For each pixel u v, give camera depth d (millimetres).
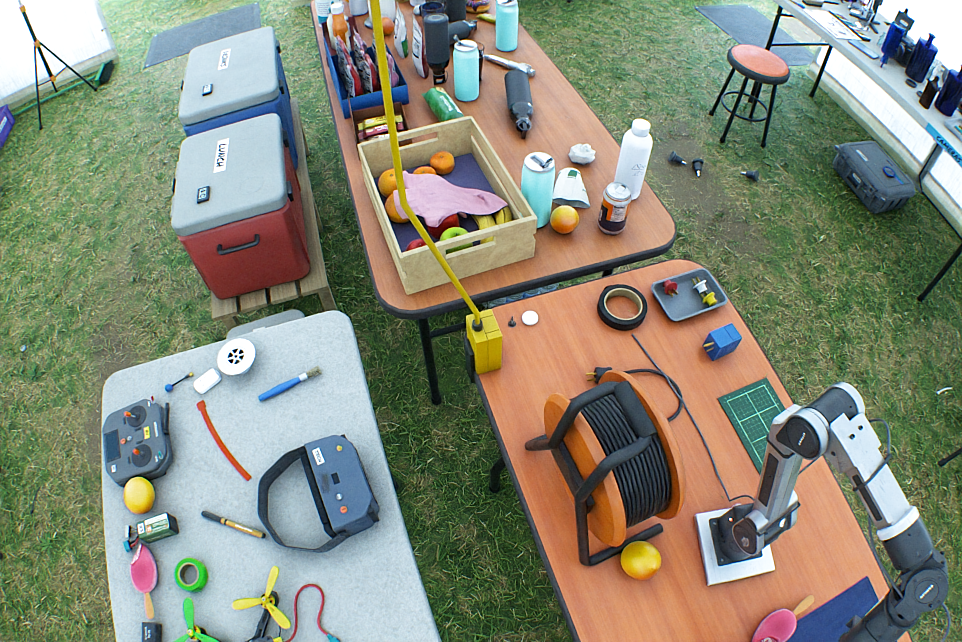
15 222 2450
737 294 2182
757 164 2659
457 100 1659
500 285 1256
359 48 1604
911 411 1867
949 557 1517
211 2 3878
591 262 1297
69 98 3170
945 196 2501
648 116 2847
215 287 1710
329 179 2523
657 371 1125
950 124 1745
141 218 2421
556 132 1571
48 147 2836
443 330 1584
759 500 768
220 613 843
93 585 1467
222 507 957
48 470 1685
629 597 883
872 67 1982
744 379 1125
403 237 1320
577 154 1456
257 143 1665
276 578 857
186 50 3384
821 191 2568
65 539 1544
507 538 1648
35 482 1639
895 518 527
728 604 867
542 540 944
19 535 1523
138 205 2474
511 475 1019
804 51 3455
